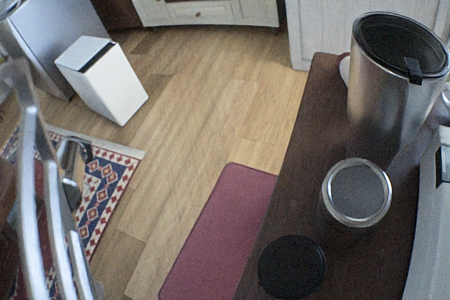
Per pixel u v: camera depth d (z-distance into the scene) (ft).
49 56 5.059
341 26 3.801
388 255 0.872
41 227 4.296
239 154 4.262
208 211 2.206
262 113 4.592
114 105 4.763
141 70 6.076
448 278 0.534
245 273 0.980
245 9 5.258
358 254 0.912
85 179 4.654
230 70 5.360
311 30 4.117
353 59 0.683
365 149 0.910
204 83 5.309
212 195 2.289
